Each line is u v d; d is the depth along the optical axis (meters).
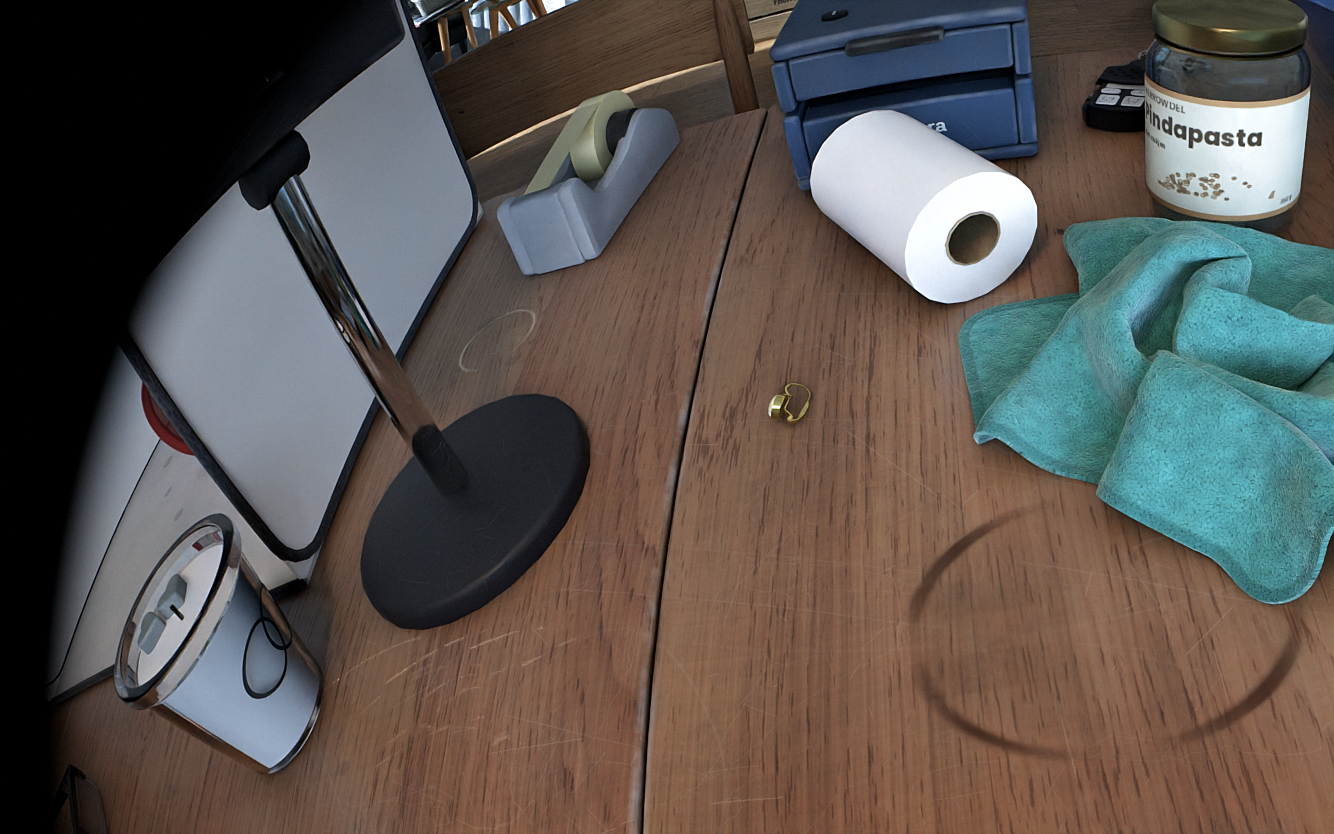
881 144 0.376
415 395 0.301
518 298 0.447
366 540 0.345
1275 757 0.301
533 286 0.451
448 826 0.292
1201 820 0.292
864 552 0.342
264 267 0.284
